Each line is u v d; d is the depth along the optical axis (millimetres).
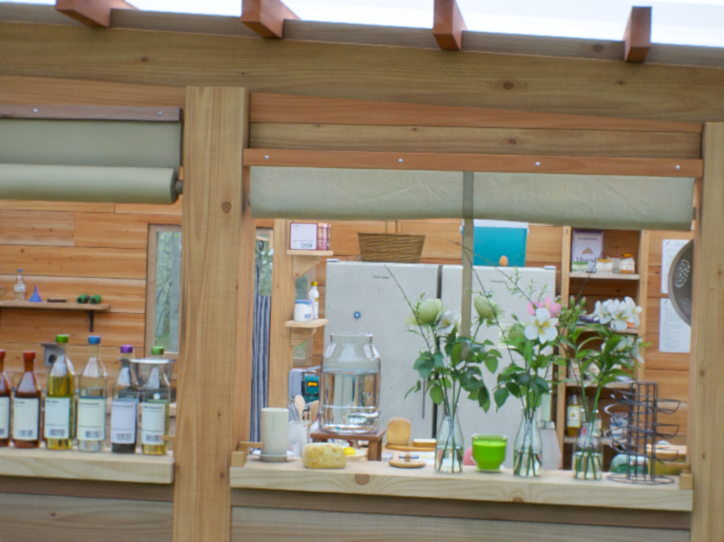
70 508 3758
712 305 3553
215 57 3801
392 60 3745
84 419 3837
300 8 3940
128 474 3702
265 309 6709
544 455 3811
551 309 3752
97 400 3838
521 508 3616
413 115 3705
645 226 3601
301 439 6378
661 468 3785
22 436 3859
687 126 3624
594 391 8612
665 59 3692
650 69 3667
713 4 3362
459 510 3634
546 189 3608
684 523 3569
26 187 3729
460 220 8695
